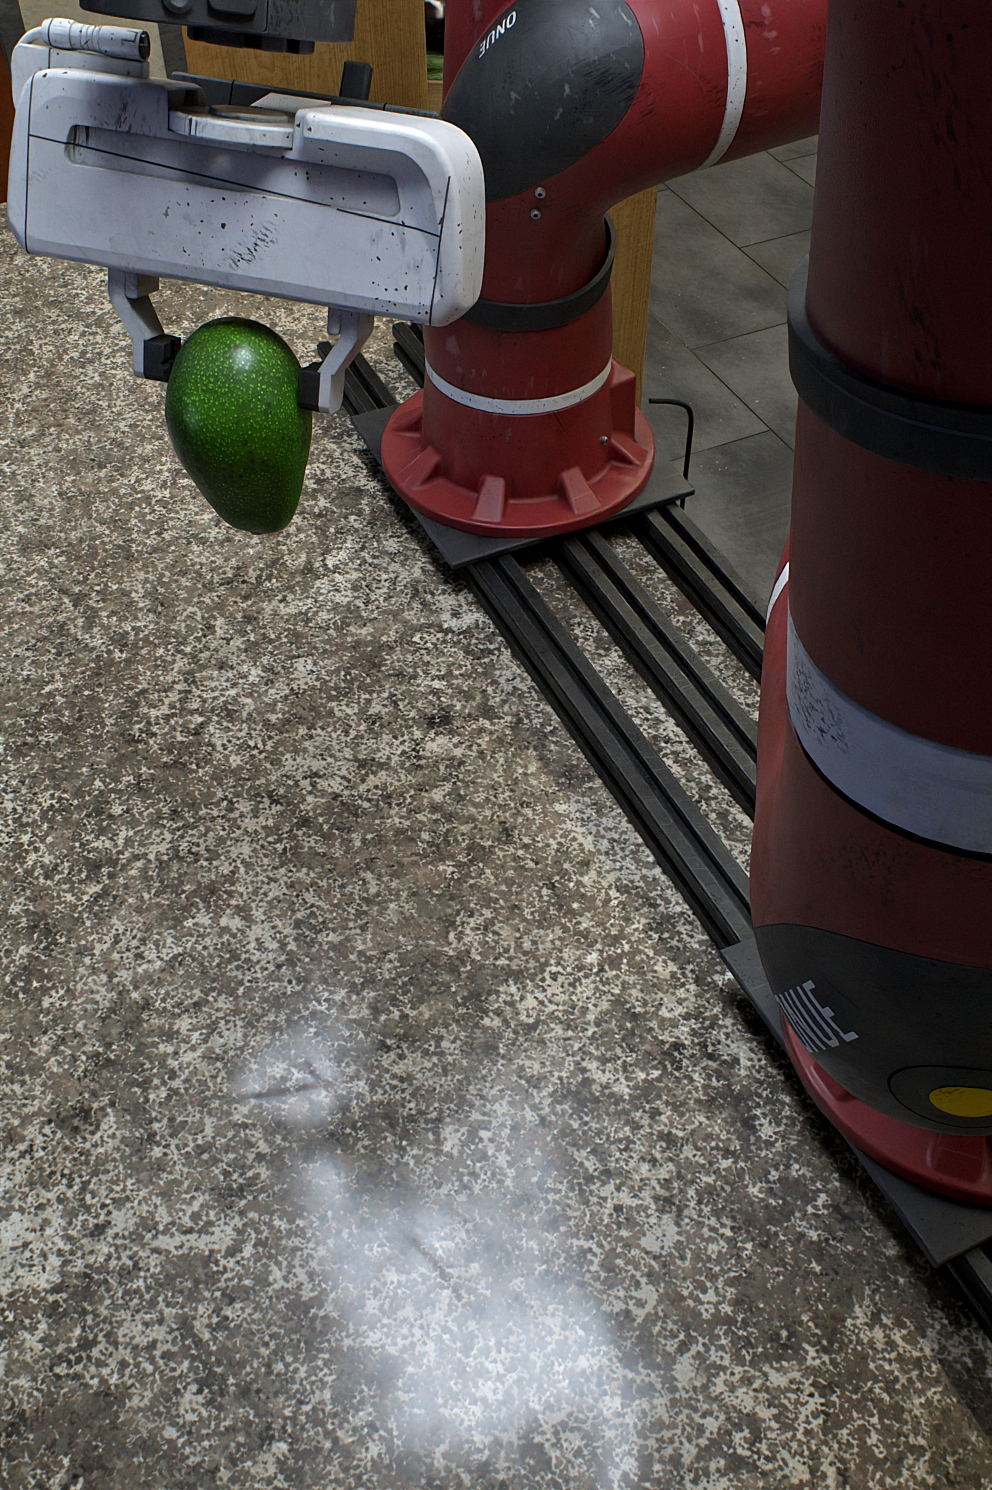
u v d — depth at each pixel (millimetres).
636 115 812
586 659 982
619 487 1082
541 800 938
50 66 596
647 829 906
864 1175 764
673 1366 699
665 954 858
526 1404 687
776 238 3214
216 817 930
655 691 997
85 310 1336
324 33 553
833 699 322
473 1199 756
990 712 291
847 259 251
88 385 1255
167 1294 723
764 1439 676
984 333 237
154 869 902
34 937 868
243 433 620
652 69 797
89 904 884
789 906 397
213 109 581
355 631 1046
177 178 592
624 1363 700
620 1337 708
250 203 587
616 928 871
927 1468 668
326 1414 685
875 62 223
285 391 625
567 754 965
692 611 1059
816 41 831
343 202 580
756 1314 715
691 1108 791
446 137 568
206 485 643
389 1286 725
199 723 985
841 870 357
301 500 1147
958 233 229
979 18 206
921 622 285
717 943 857
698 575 1039
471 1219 749
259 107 614
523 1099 795
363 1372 697
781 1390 691
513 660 1025
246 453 625
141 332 630
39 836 920
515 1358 702
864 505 279
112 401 1239
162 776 953
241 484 638
